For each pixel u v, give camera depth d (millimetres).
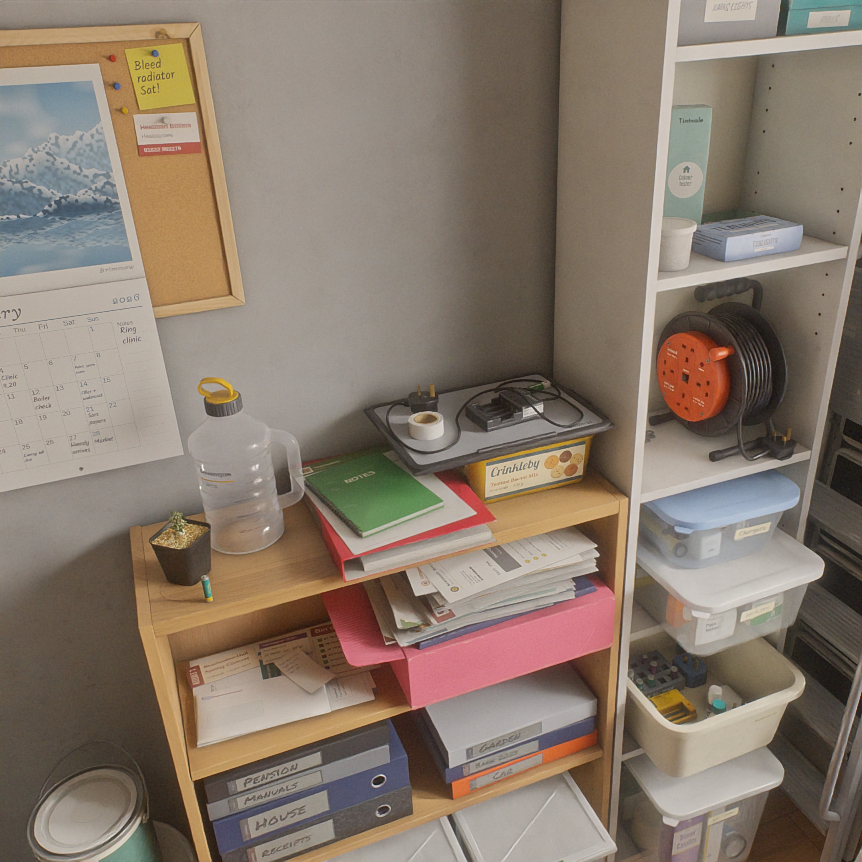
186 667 1515
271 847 1451
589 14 1229
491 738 1544
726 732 1598
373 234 1357
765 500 1443
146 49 1127
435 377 1510
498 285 1479
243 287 1316
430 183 1357
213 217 1246
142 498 1401
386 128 1295
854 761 1657
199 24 1133
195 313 1306
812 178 1385
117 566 1437
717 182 1518
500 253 1455
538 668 1462
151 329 1269
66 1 1084
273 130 1237
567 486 1440
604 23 1199
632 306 1276
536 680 1664
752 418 1535
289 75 1214
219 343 1339
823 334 1430
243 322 1339
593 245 1347
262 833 1427
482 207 1407
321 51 1216
